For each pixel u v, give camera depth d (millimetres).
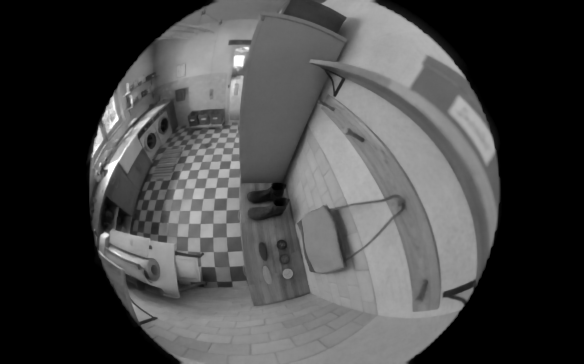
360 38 176
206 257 1151
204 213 1436
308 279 744
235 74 6453
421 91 67
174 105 1550
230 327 262
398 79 163
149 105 882
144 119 818
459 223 80
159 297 248
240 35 826
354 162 404
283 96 518
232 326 274
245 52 5687
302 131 753
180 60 676
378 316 205
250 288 607
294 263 794
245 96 466
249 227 839
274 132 716
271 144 796
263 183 1081
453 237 89
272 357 110
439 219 136
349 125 380
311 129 680
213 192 1646
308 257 573
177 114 1800
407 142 211
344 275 426
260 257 749
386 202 274
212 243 1278
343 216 462
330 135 521
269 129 687
